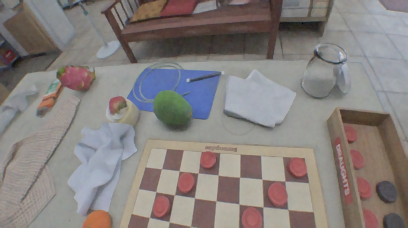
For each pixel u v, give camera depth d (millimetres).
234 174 282
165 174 307
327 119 313
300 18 1516
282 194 243
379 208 214
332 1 1334
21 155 421
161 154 331
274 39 1336
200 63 484
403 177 210
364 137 274
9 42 2790
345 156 238
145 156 336
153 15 1608
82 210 277
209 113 373
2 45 2900
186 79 451
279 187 249
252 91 375
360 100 320
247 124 343
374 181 234
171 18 1574
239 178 277
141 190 298
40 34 2394
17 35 2506
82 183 340
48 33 2461
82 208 277
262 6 1371
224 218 249
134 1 2032
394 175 229
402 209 203
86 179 344
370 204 220
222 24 1345
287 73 399
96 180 305
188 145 331
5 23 2303
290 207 239
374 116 263
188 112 335
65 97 539
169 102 326
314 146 290
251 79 389
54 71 677
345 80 299
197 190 280
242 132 335
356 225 193
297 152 281
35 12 2218
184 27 1437
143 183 305
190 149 325
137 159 348
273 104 351
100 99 488
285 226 227
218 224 246
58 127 426
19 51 2959
